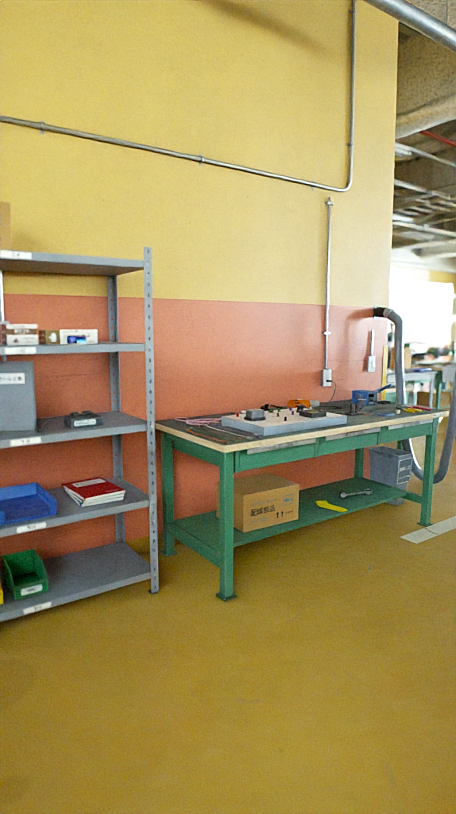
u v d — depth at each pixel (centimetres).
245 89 303.6
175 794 143.7
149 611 241.3
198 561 294.2
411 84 599.1
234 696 184.5
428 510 345.9
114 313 273.6
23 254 202.4
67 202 253.6
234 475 336.3
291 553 304.9
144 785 146.6
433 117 577.8
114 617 235.9
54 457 266.5
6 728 167.4
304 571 282.1
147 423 243.6
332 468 389.7
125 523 295.1
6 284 242.5
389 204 389.4
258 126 312.3
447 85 562.1
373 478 400.7
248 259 320.9
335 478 393.1
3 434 217.9
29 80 235.7
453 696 183.1
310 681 192.5
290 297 344.5
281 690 187.6
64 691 186.1
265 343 337.0
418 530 338.6
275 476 321.2
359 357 391.1
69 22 242.0
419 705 179.0
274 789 145.5
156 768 152.7
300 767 153.2
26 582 242.6
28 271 245.2
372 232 382.4
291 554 303.6
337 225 360.9
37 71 237.1
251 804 140.6
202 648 213.1
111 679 193.2
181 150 285.1
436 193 865.1
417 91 595.0
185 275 297.0
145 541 304.1
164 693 185.9
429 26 295.4
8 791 143.4
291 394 355.9
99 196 262.4
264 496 292.4
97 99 255.0
